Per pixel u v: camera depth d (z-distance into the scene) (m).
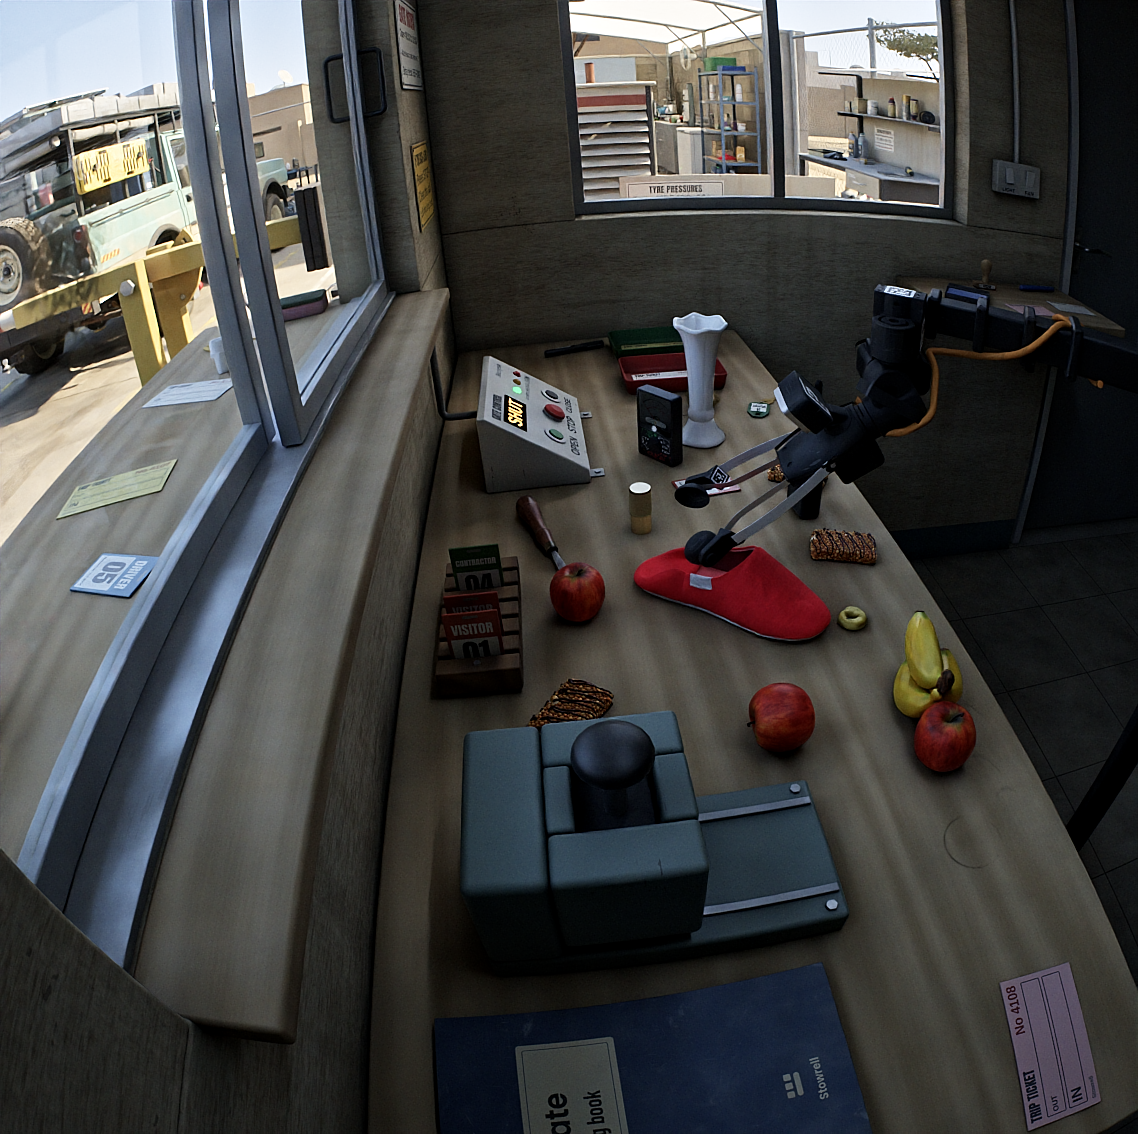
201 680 0.456
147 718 0.427
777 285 1.672
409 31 1.116
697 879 0.463
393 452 0.718
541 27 1.276
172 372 1.059
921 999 0.479
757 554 0.847
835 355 1.787
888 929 0.540
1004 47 1.272
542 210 1.534
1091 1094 0.355
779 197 1.611
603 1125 0.415
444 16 1.238
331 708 0.444
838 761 0.697
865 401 0.708
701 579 0.869
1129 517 2.297
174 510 0.671
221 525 0.606
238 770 0.401
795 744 0.685
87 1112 0.163
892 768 0.681
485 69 1.325
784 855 0.586
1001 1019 0.444
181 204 5.311
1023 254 1.621
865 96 4.846
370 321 1.087
